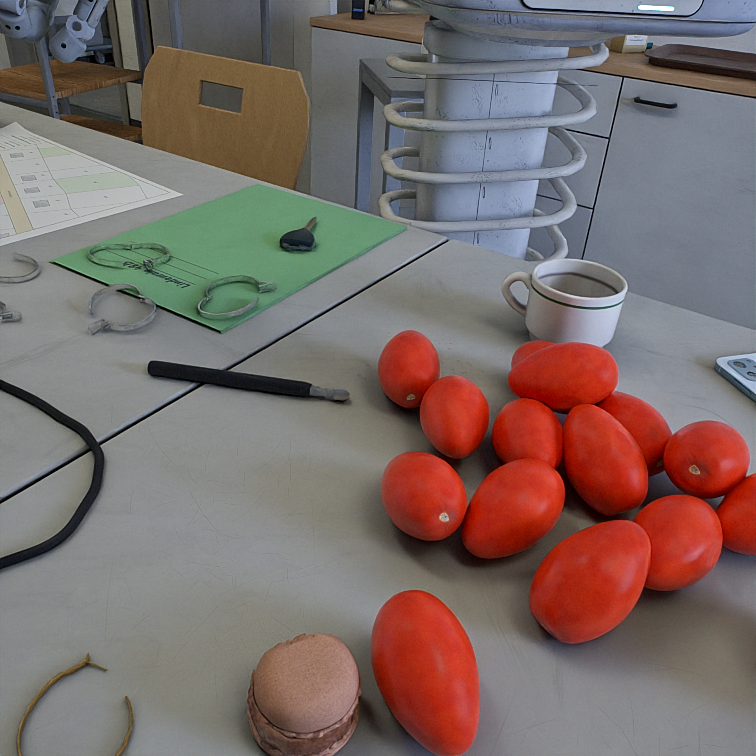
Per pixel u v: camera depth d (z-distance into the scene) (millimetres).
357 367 589
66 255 733
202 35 2901
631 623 388
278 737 304
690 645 378
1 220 808
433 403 483
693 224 1915
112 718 329
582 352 481
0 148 1028
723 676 363
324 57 2363
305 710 299
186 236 788
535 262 955
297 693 303
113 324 612
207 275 710
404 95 1622
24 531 421
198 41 2926
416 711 306
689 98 1792
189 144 1356
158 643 363
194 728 327
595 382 476
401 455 438
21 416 512
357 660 360
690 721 342
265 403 540
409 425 526
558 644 374
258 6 2694
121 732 324
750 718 345
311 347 611
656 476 492
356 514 447
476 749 325
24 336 603
